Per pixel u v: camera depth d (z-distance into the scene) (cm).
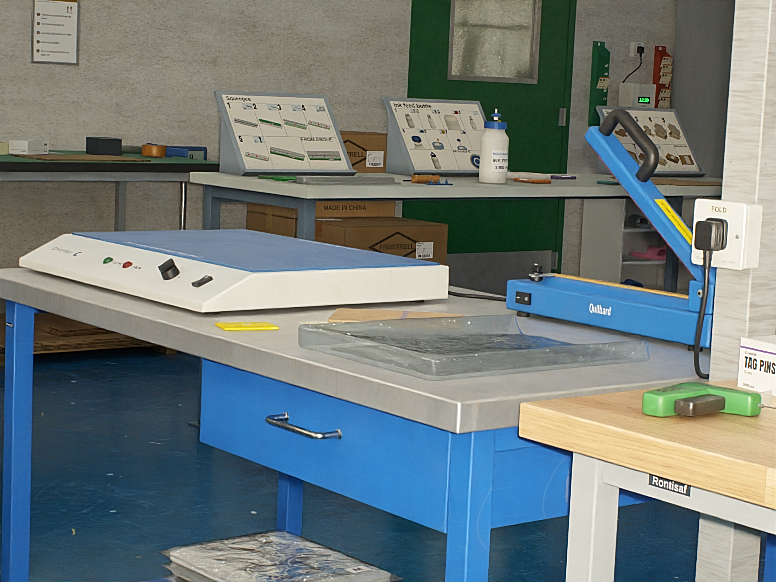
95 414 570.4
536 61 925.7
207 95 797.4
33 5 735.7
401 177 577.3
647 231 951.2
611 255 944.5
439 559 412.7
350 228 735.2
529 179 577.9
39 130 745.7
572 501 186.8
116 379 637.9
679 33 987.0
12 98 735.8
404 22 865.6
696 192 606.4
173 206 793.4
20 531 310.7
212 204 549.1
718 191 613.7
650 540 439.6
